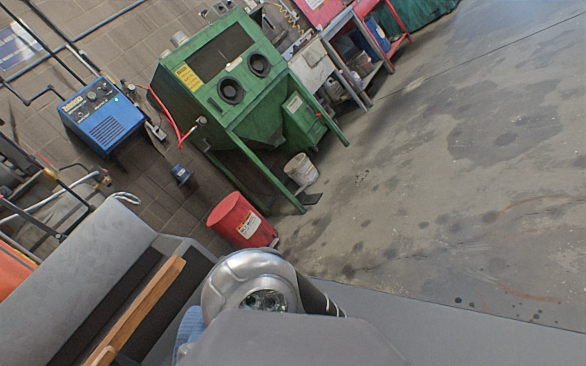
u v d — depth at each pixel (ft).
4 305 1.172
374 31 11.241
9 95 6.073
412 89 8.607
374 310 0.649
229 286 0.469
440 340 0.504
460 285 3.446
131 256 1.480
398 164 6.292
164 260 1.573
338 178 7.770
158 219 7.562
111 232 1.442
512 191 3.856
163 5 8.296
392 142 7.160
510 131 4.660
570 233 2.981
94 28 7.139
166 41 8.232
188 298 1.535
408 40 12.108
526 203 3.588
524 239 3.290
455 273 3.605
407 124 7.285
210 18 7.093
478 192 4.256
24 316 1.205
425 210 4.766
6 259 3.117
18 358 1.173
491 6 9.020
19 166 4.367
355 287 0.739
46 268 1.272
